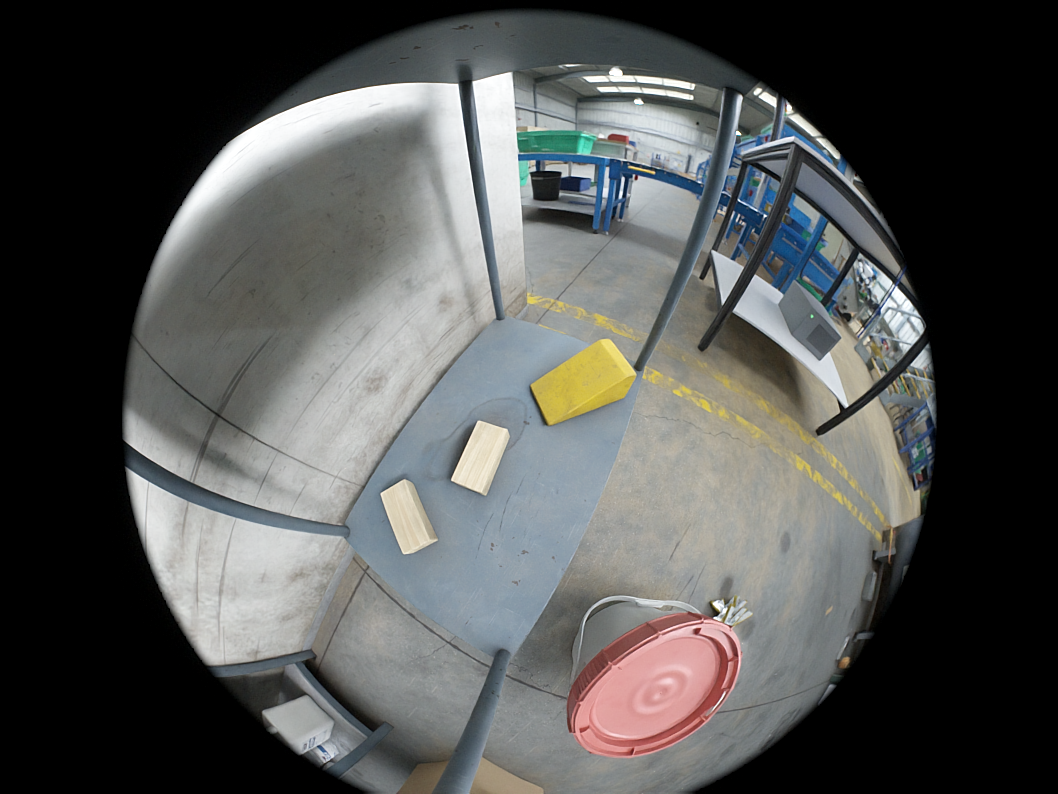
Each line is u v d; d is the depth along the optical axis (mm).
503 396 479
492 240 396
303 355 246
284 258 147
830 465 484
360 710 201
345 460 402
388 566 324
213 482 119
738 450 588
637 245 1291
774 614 295
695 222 197
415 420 462
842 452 492
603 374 403
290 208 109
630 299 944
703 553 462
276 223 105
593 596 448
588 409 441
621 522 530
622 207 1458
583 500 377
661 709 139
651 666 197
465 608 296
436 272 419
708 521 501
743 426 626
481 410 466
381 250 283
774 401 666
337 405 344
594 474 397
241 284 105
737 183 466
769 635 259
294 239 144
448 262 432
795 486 491
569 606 440
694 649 196
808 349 515
